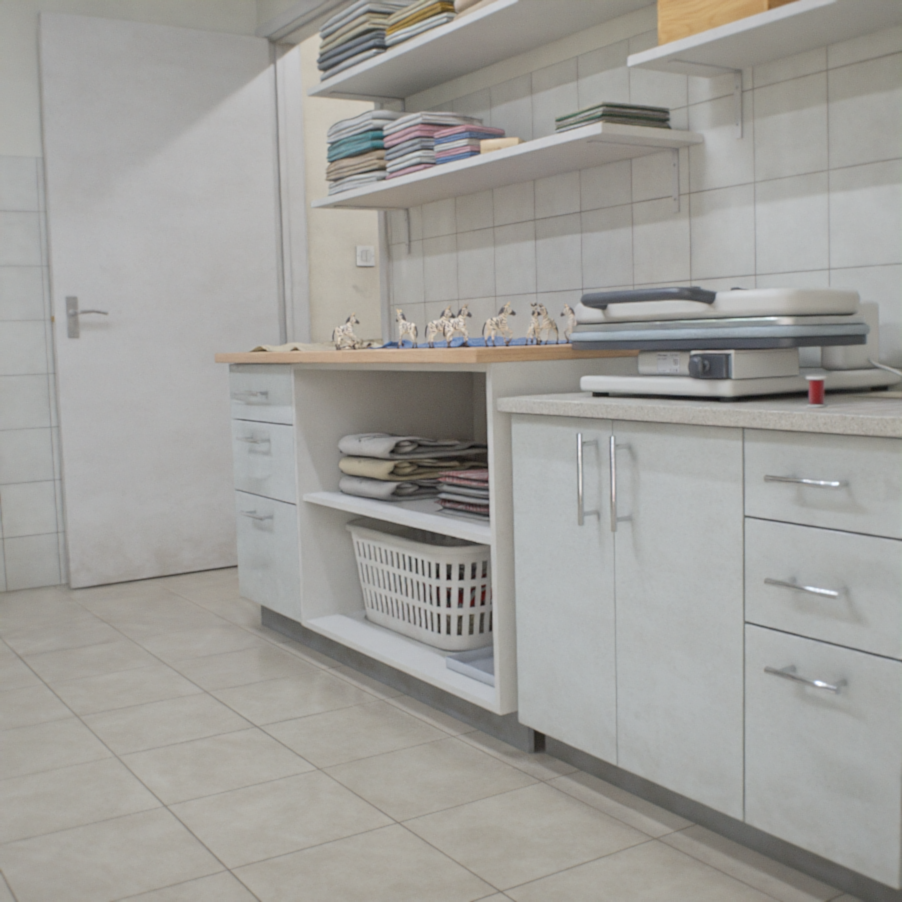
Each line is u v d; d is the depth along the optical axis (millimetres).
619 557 2065
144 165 4272
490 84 3273
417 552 2829
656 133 2510
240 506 3515
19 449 4221
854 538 1623
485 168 2897
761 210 2461
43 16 4028
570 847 1969
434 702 2743
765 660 1784
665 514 1954
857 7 2005
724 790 1880
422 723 2641
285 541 3245
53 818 2146
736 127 2493
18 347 4197
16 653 3346
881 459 1575
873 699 1614
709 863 1889
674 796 2089
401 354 2533
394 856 1955
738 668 1834
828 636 1675
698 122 2598
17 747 2541
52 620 3750
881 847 1618
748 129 2474
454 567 2750
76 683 3028
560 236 3056
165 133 4310
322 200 3557
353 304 4928
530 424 2264
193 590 4163
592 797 2183
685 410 1852
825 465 1658
